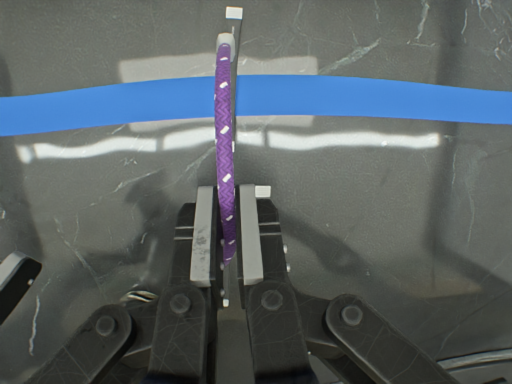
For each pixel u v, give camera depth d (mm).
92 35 182
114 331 56
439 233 250
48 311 234
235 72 195
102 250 224
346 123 217
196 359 53
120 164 209
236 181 220
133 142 206
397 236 245
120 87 195
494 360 279
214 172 217
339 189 229
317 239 238
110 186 212
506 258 269
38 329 238
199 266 71
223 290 79
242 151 215
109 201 215
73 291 231
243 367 267
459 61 211
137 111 200
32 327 237
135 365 64
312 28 197
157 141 207
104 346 53
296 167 222
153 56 192
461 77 215
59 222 215
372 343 55
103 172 209
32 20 175
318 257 242
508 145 235
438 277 263
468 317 284
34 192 206
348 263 247
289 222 232
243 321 252
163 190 217
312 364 275
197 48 194
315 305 68
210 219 82
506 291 281
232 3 187
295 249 238
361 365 54
